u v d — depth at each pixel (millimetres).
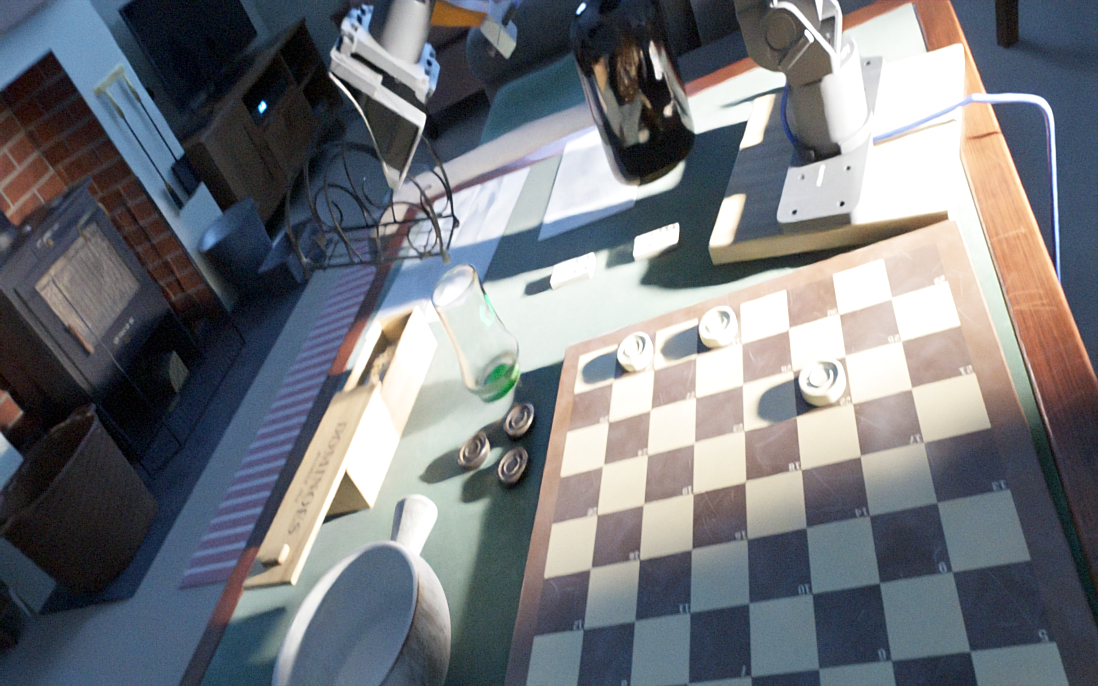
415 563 528
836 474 475
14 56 2674
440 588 536
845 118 640
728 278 668
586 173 923
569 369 674
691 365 601
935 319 514
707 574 475
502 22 729
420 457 721
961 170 612
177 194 3215
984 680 364
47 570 2344
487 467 664
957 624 386
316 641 571
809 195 638
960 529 416
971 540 409
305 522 651
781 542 464
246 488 2332
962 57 686
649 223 786
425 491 685
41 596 2482
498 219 960
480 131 3307
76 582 2342
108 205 3159
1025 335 487
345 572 573
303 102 3985
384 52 722
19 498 2398
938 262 545
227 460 2520
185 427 2816
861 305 555
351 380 786
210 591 2086
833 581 432
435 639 503
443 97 3317
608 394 628
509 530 602
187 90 3598
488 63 1867
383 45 723
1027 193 1567
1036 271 514
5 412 2812
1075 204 1489
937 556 413
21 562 2443
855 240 611
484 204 1008
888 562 424
